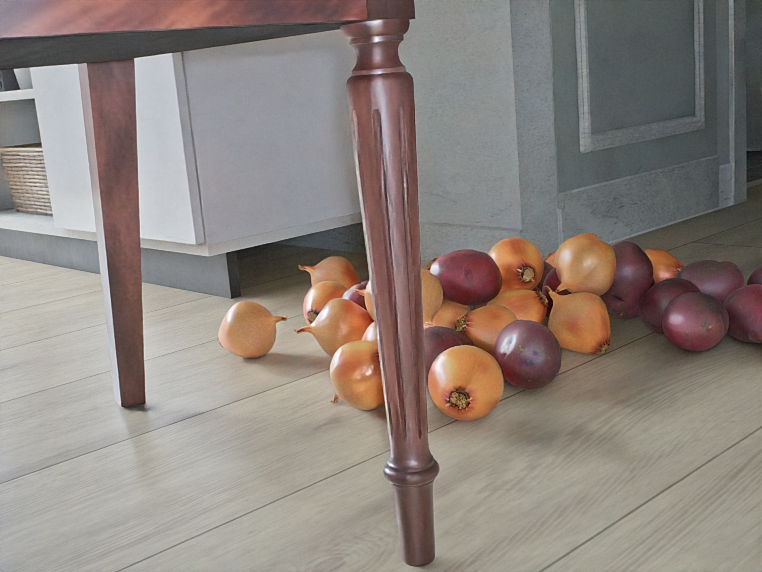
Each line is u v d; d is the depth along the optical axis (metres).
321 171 1.726
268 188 1.650
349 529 0.774
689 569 0.673
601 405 0.997
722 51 2.052
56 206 1.894
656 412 0.966
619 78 1.796
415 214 0.651
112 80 0.958
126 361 1.090
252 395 1.123
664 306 1.186
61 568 0.751
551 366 1.028
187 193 1.551
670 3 1.889
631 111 1.833
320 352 1.273
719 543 0.704
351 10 0.587
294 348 1.302
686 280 1.216
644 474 0.828
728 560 0.680
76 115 1.760
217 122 1.568
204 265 1.670
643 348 1.174
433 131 1.747
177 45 0.646
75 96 1.748
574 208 1.734
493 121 1.644
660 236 1.851
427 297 1.126
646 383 1.051
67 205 1.859
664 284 1.203
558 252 1.331
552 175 1.693
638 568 0.680
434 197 1.779
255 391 1.137
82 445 1.010
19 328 1.549
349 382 1.008
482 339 1.109
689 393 1.010
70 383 1.230
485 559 0.710
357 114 0.632
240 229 1.619
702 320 1.098
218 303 1.606
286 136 1.666
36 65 0.767
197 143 1.546
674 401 0.991
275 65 1.635
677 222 1.981
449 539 0.744
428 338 1.054
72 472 0.940
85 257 1.983
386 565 0.713
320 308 1.299
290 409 1.065
